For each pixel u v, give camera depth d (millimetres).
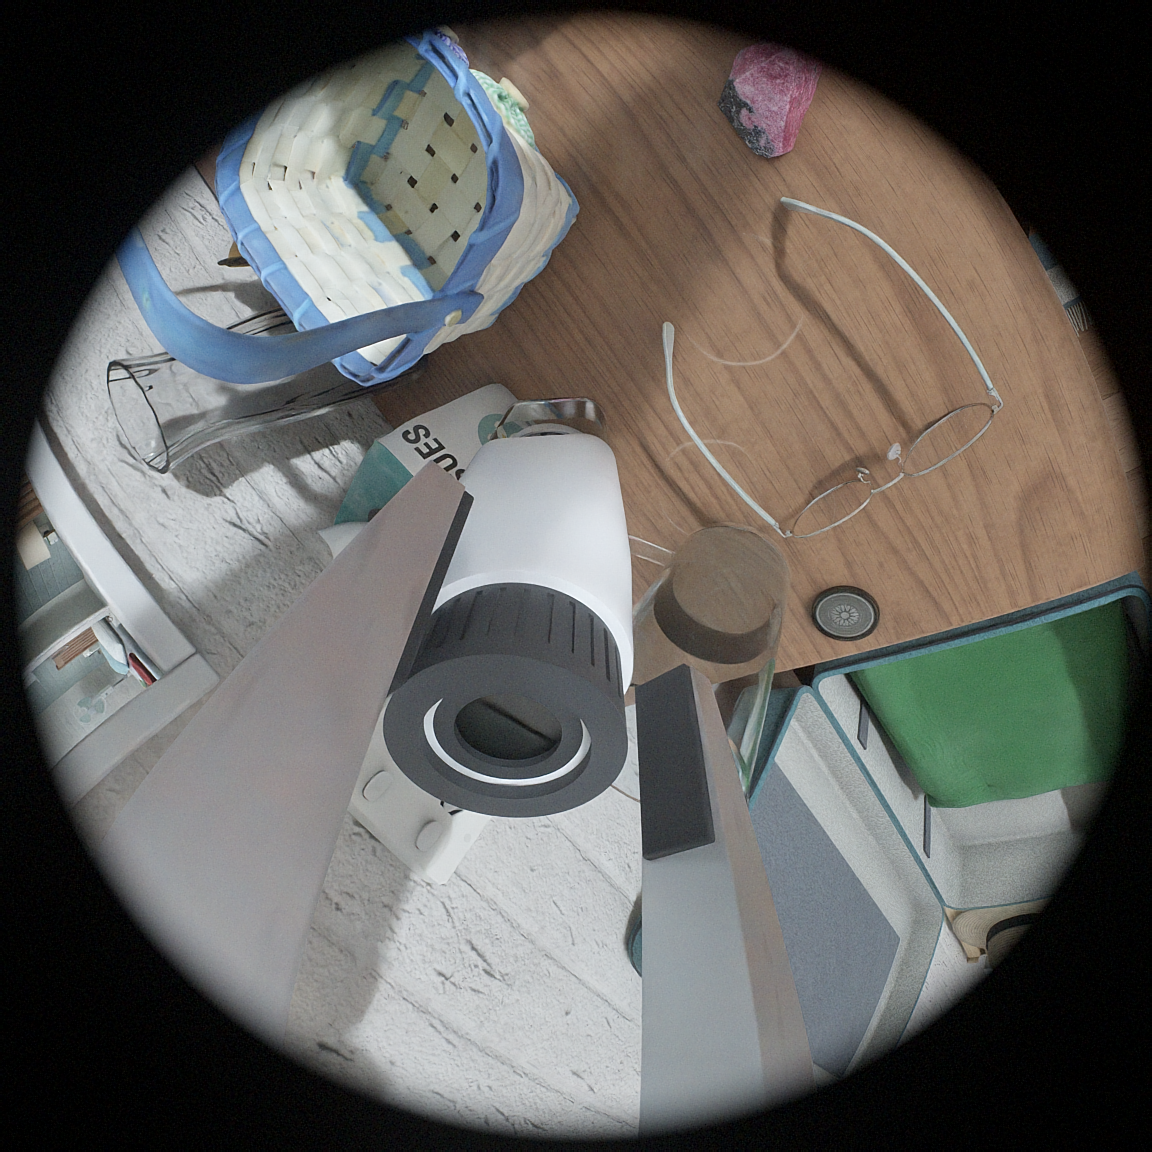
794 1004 57
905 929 696
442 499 62
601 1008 392
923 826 699
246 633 319
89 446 282
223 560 323
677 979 59
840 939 579
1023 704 544
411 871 337
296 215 267
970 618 294
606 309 298
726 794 75
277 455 373
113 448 292
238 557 331
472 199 291
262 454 365
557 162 261
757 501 321
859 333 243
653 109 225
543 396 352
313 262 266
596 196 263
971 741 604
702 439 316
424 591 51
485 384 369
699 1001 56
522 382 353
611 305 295
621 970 420
